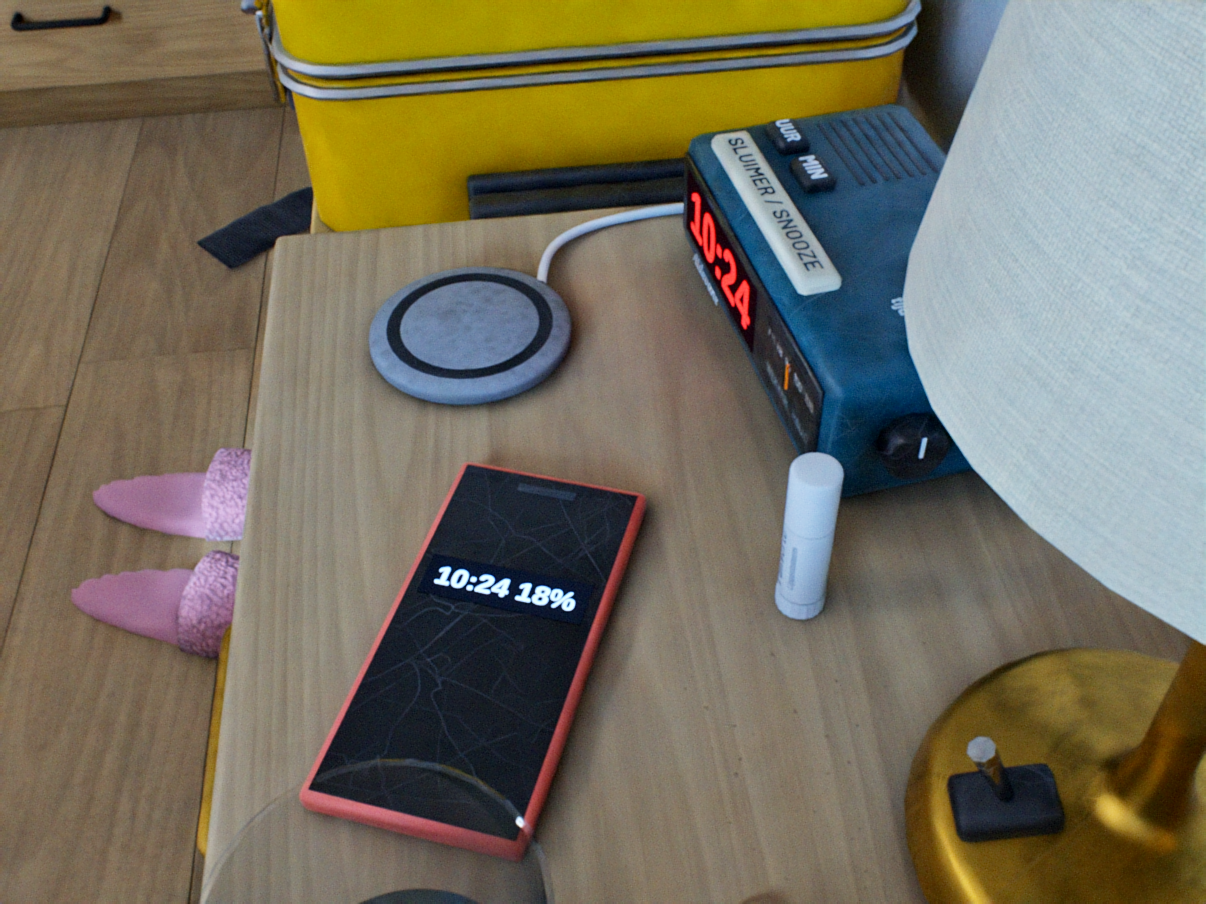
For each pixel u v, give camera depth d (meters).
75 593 1.163
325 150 0.742
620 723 0.424
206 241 1.553
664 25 0.704
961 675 0.434
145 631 1.135
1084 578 0.462
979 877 0.359
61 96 1.739
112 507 1.238
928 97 0.880
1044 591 0.458
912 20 0.747
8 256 1.553
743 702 0.429
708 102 0.741
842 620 0.451
